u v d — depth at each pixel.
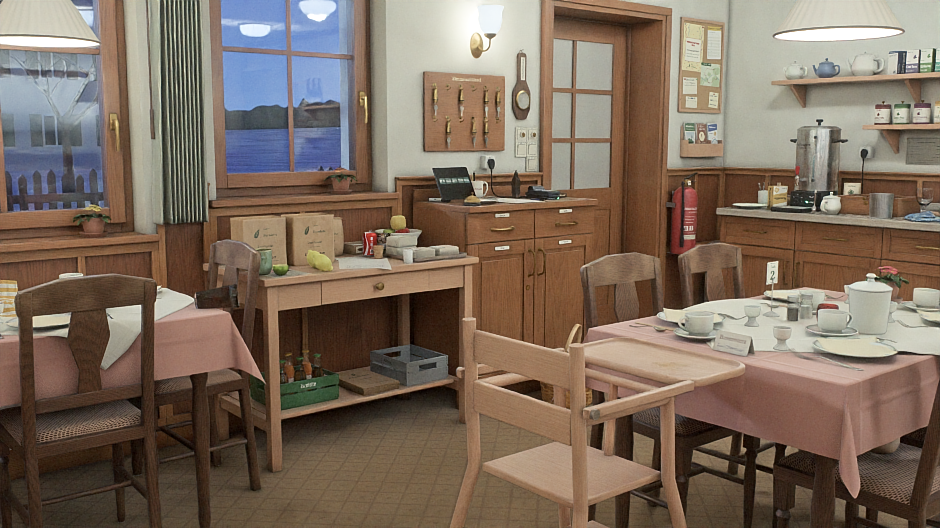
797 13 2.605
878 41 5.308
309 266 3.794
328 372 3.920
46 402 2.555
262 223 3.670
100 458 3.691
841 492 2.293
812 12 2.557
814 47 5.620
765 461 3.709
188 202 3.711
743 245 5.398
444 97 4.610
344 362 4.415
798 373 2.191
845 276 4.923
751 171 6.019
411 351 4.423
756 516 3.168
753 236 5.346
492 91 4.808
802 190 5.295
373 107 4.507
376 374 4.164
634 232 5.939
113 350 2.669
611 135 5.859
